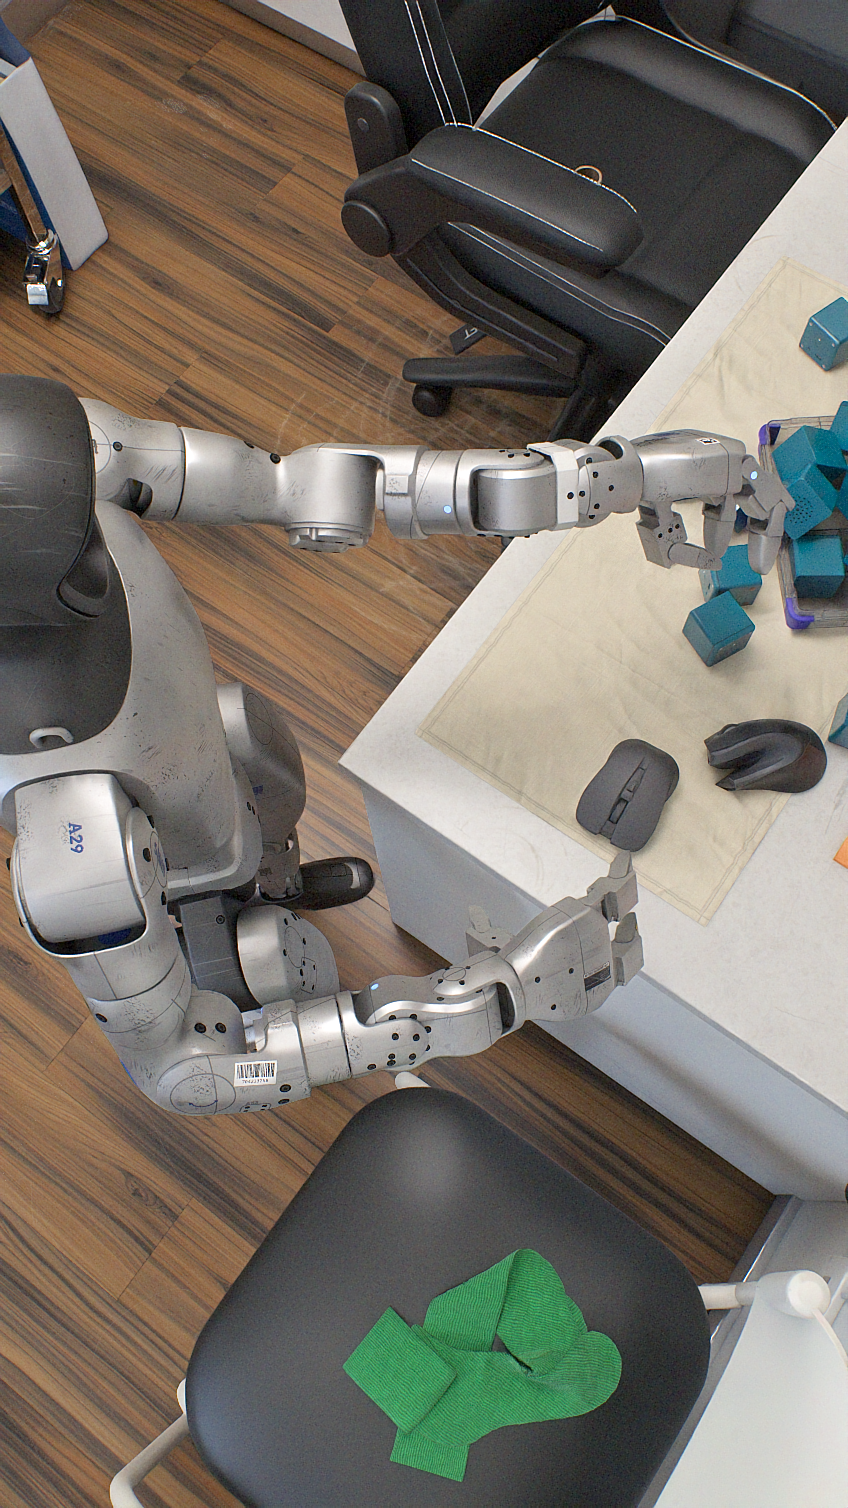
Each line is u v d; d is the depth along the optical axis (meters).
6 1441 1.549
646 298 1.483
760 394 1.231
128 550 0.745
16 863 0.670
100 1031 1.734
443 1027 0.817
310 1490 1.104
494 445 2.079
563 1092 1.686
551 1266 1.159
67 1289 1.612
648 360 1.495
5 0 2.371
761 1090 1.178
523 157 1.284
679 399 1.232
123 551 0.740
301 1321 1.153
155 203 2.298
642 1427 1.129
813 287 1.279
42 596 0.568
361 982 1.749
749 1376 0.964
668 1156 1.651
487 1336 1.131
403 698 1.121
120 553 0.737
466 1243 1.166
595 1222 1.190
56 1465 1.538
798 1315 0.884
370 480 0.847
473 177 1.281
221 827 0.873
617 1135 1.663
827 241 1.302
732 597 1.096
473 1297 1.132
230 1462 1.124
